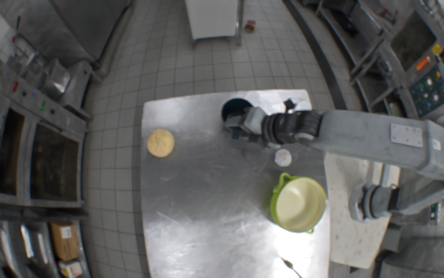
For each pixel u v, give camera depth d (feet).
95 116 5.047
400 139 0.469
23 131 1.855
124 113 5.023
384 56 2.936
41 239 1.873
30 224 1.994
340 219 1.619
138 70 5.512
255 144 1.221
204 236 1.441
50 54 3.257
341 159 1.834
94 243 3.792
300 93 1.839
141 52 5.788
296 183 1.506
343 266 3.414
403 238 2.722
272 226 1.451
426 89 1.635
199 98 1.836
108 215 4.103
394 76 2.762
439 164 0.254
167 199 1.544
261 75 5.287
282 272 1.296
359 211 1.491
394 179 1.689
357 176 1.758
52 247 2.474
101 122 4.968
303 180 1.349
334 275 3.352
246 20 6.180
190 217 1.495
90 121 5.000
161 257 1.370
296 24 6.179
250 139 1.249
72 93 3.777
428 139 0.332
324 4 6.088
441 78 0.990
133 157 4.608
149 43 5.920
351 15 5.679
